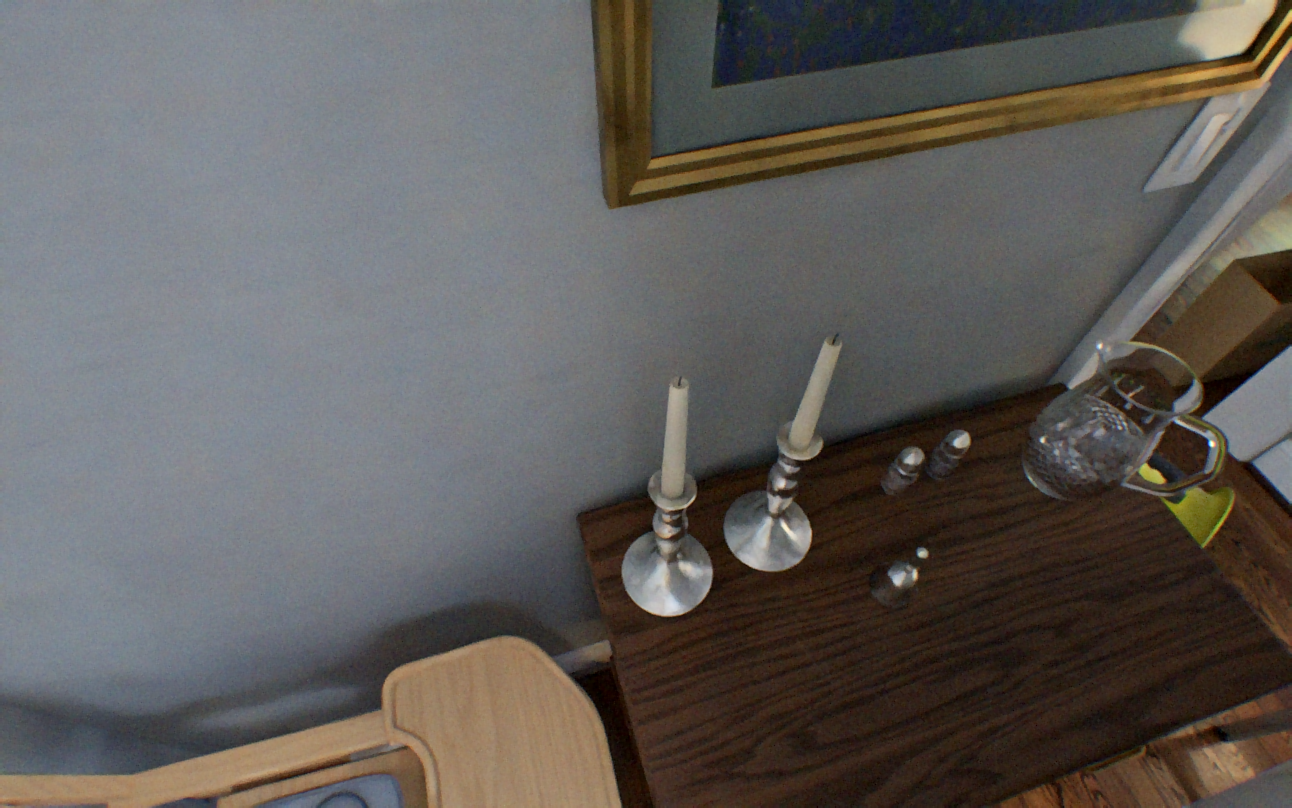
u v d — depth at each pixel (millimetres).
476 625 1147
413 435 674
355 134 414
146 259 438
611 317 621
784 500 740
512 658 826
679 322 656
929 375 901
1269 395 1730
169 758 1179
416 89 403
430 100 411
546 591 1114
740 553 822
